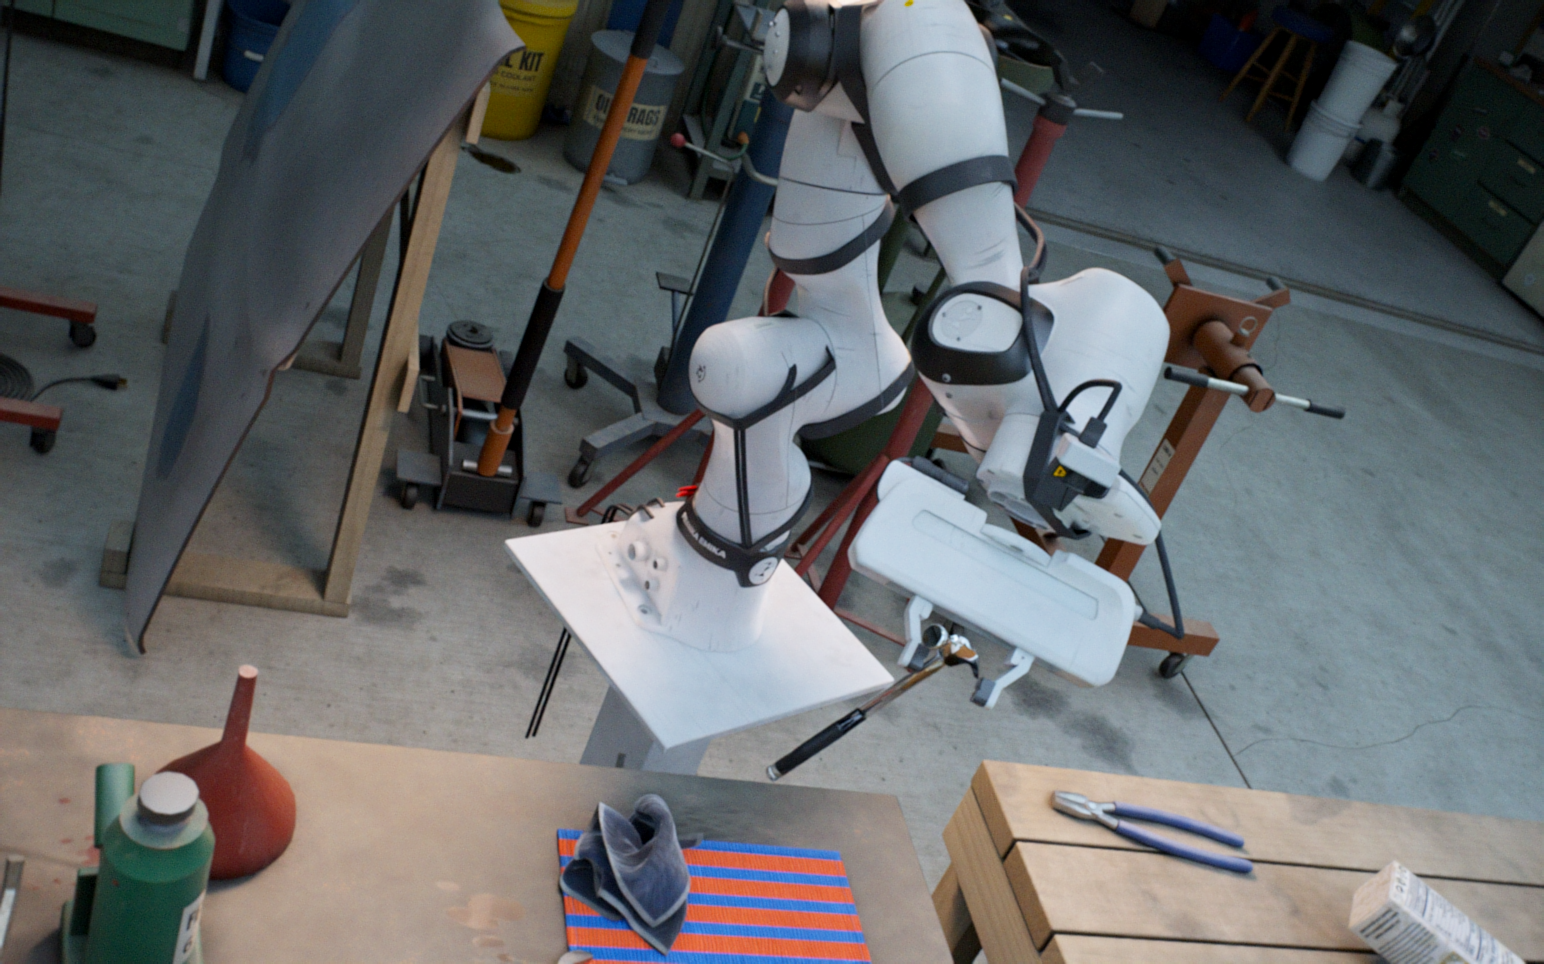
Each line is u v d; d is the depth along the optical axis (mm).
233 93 4431
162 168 3914
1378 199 8679
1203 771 3358
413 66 2129
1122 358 1031
